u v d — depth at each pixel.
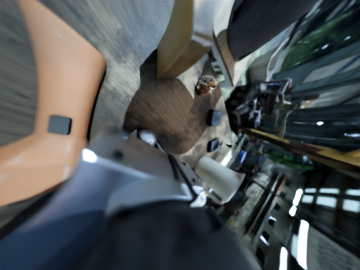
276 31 0.258
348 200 2.267
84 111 0.085
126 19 0.097
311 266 1.589
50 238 0.079
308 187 3.220
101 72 0.088
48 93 0.067
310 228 1.699
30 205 0.108
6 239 0.092
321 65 2.988
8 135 0.084
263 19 0.243
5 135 0.084
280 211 3.276
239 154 0.306
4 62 0.075
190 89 0.207
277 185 3.776
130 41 0.106
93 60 0.076
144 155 0.070
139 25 0.105
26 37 0.076
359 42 2.726
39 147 0.069
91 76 0.079
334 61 2.903
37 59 0.065
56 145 0.073
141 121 0.167
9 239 0.090
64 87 0.069
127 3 0.095
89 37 0.087
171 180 0.061
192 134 0.264
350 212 2.186
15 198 0.070
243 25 0.261
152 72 0.146
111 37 0.095
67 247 0.074
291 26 2.784
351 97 3.109
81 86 0.075
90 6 0.085
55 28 0.064
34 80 0.080
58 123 0.070
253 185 4.487
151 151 0.085
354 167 0.713
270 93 1.169
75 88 0.072
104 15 0.089
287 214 3.172
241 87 1.631
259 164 4.963
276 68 4.114
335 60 2.895
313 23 3.103
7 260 0.076
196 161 0.327
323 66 2.973
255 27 0.255
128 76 0.126
